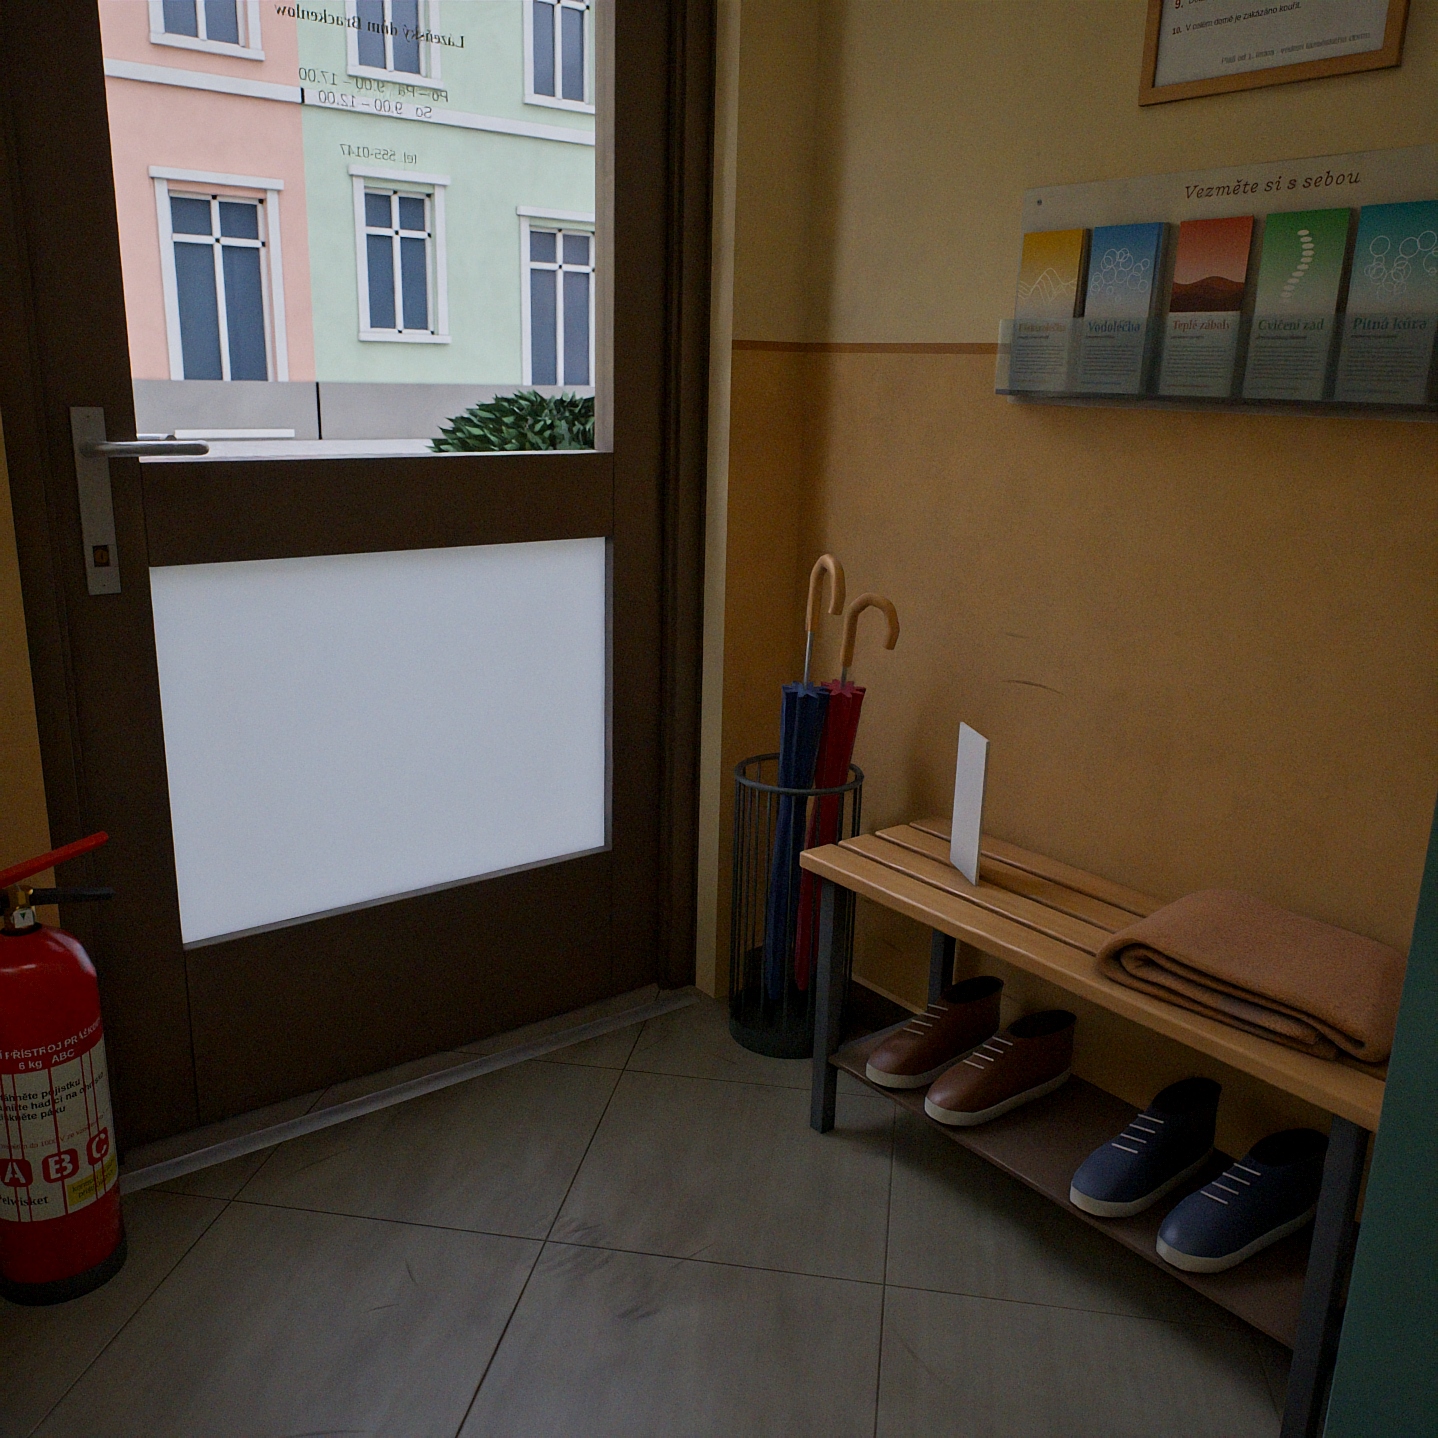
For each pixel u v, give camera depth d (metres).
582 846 2.336
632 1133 2.009
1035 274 1.810
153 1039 1.904
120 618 1.748
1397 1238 1.136
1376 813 1.563
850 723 2.118
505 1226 1.785
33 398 1.601
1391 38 1.416
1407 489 1.482
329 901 2.056
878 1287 1.685
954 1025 1.948
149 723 1.801
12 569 1.566
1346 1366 1.192
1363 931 1.597
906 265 2.027
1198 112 1.616
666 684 2.316
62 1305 1.615
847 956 2.242
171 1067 1.930
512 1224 1.789
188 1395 1.481
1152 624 1.770
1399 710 1.524
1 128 1.520
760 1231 1.788
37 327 1.613
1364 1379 1.179
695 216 2.123
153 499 1.740
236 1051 1.988
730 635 2.274
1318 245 1.496
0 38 1.508
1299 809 1.640
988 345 1.923
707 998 2.445
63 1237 1.602
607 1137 1.997
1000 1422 1.473
